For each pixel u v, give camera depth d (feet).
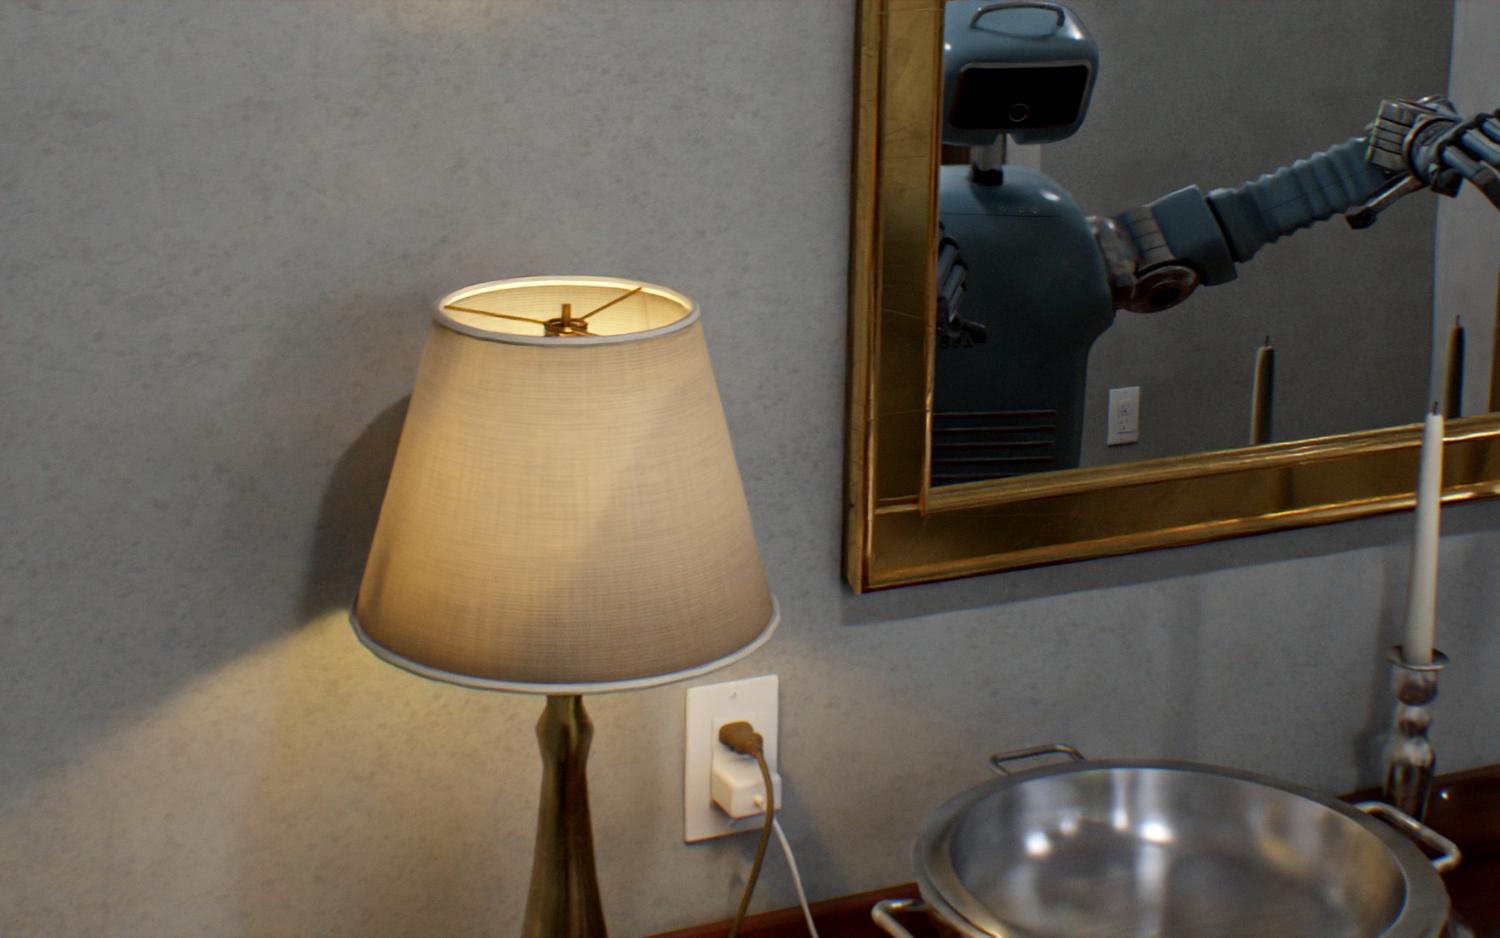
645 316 5.230
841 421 5.995
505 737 5.790
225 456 5.396
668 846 6.020
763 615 5.013
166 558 5.385
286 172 5.335
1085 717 6.448
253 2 5.239
